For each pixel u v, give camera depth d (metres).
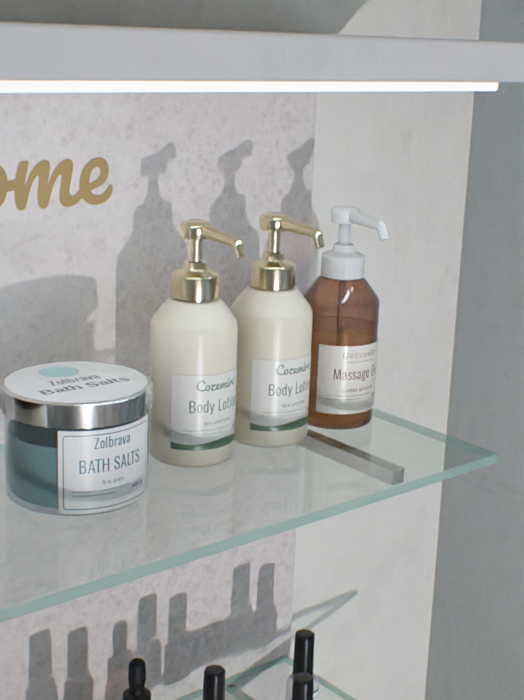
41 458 0.714
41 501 0.721
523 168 2.479
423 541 1.216
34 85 0.568
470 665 2.801
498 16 2.472
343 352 0.877
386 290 1.093
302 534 1.092
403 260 1.099
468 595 2.774
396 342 1.118
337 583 1.141
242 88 0.652
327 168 1.009
